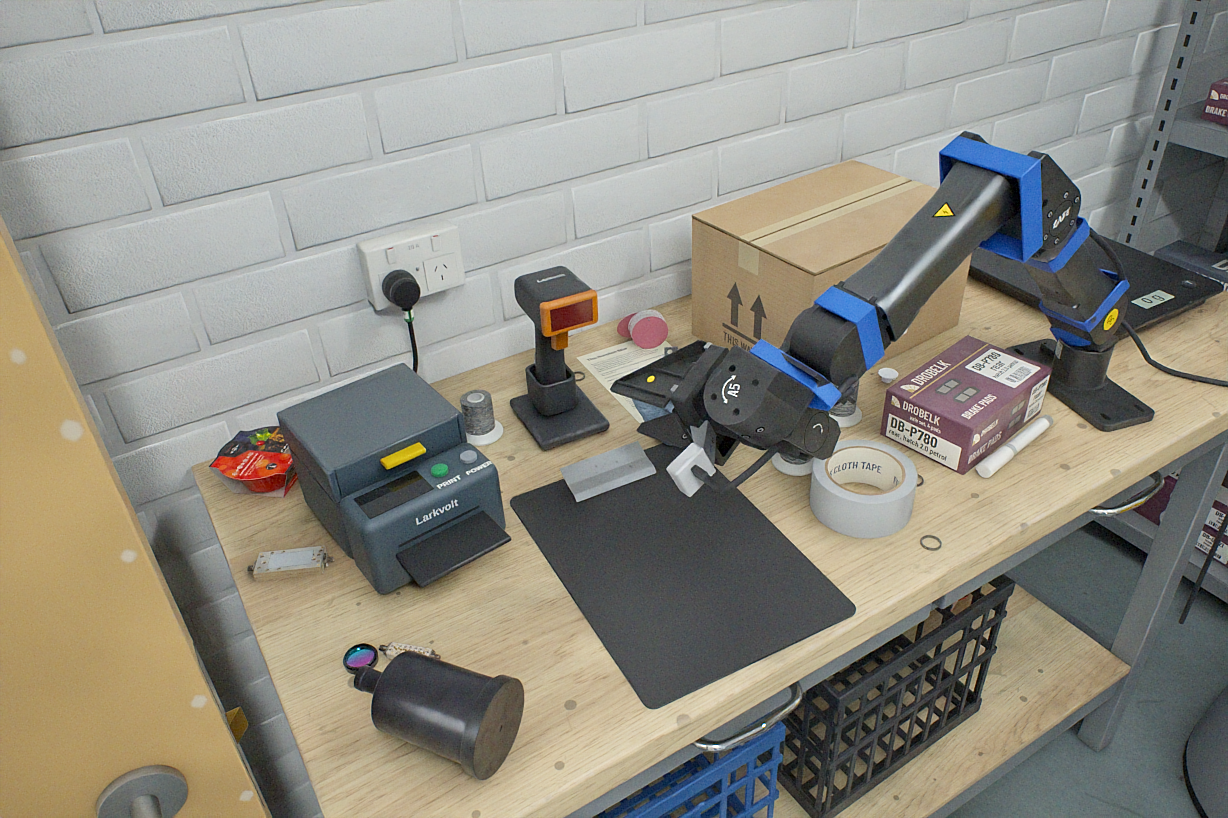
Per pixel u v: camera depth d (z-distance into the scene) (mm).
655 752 780
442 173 1105
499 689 717
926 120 1505
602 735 773
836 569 917
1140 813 1635
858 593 890
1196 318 1276
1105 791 1672
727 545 948
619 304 1347
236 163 978
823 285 1071
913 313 820
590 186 1225
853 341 798
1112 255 970
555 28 1095
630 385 912
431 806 727
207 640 1248
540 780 742
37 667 529
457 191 1127
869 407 1140
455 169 1112
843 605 874
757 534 959
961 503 988
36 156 881
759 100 1305
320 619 894
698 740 875
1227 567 1966
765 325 1160
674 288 1389
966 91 1524
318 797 739
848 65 1361
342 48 979
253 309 1062
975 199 814
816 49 1315
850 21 1328
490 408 1104
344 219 1068
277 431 1087
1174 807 1641
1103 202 1904
